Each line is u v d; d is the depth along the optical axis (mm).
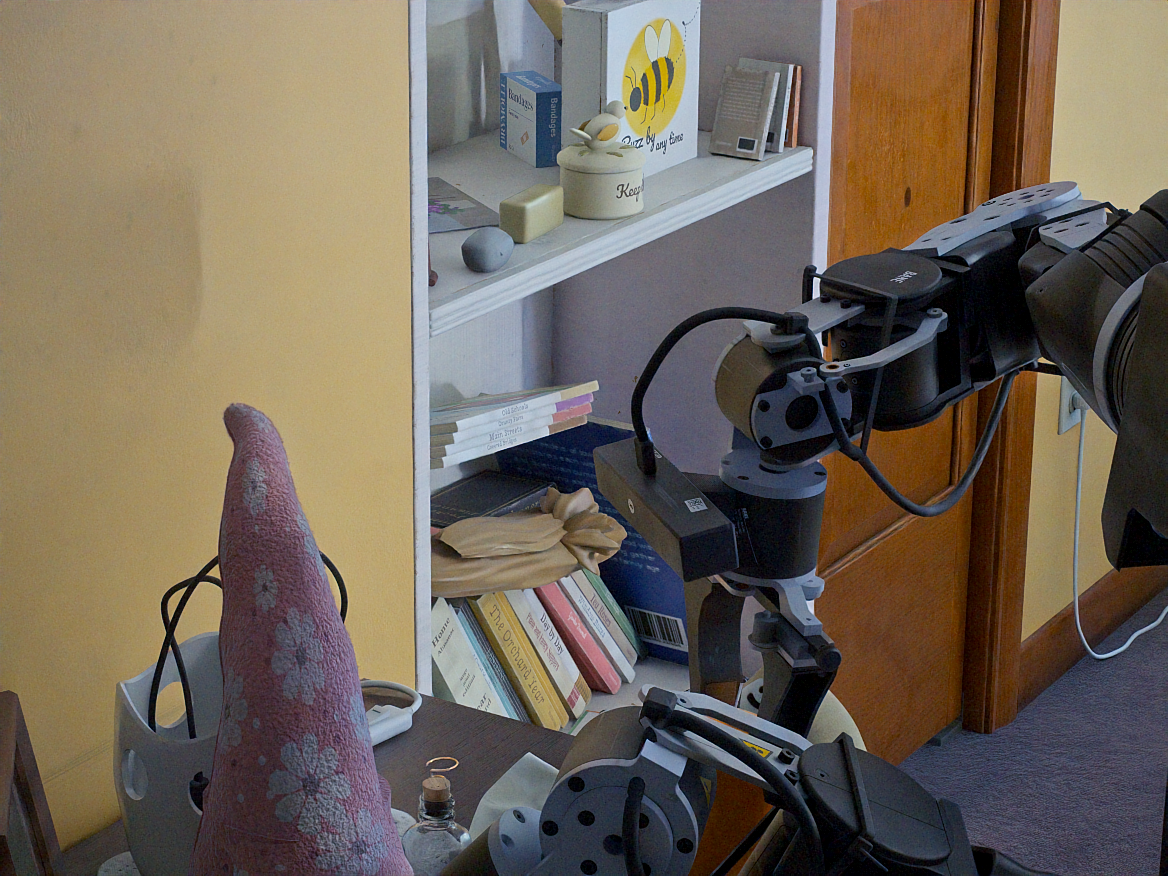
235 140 1826
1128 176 3853
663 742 1051
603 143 2268
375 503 2030
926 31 3322
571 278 2659
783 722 1568
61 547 1756
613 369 2662
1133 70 3800
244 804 1514
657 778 1040
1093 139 3727
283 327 1904
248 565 1538
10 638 1732
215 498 1876
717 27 2509
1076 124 3671
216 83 1801
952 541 3647
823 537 3344
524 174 2398
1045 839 3501
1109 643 4046
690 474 1554
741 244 2555
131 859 1760
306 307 1921
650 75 2369
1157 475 1325
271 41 1839
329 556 1995
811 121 2486
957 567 3674
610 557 2648
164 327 1801
